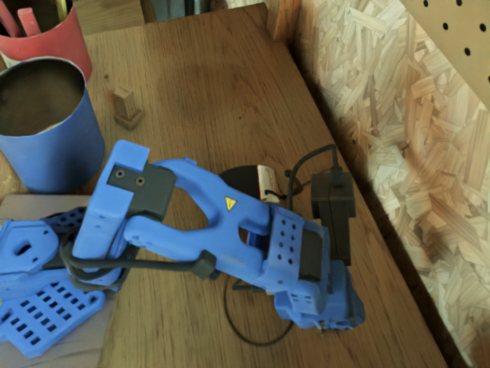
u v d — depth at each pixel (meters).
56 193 0.530
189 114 0.629
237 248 0.320
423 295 0.514
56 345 0.433
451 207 0.434
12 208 0.506
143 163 0.311
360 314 0.424
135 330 0.452
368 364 0.454
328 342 0.460
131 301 0.467
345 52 0.587
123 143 0.315
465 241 0.425
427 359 0.463
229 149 0.597
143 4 1.163
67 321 0.428
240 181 0.495
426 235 0.484
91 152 0.529
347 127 0.622
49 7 0.626
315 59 0.686
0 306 0.436
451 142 0.417
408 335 0.472
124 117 0.594
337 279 0.399
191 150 0.591
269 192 0.494
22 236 0.423
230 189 0.342
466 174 0.405
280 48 0.734
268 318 0.467
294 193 0.532
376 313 0.481
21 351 0.419
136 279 0.480
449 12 0.325
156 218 0.300
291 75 0.696
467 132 0.394
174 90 0.655
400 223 0.532
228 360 0.443
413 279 0.528
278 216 0.344
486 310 0.420
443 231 0.454
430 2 0.343
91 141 0.521
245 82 0.678
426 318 0.519
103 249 0.325
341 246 0.409
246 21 0.771
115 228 0.301
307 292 0.330
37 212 0.505
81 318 0.433
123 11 1.087
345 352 0.456
